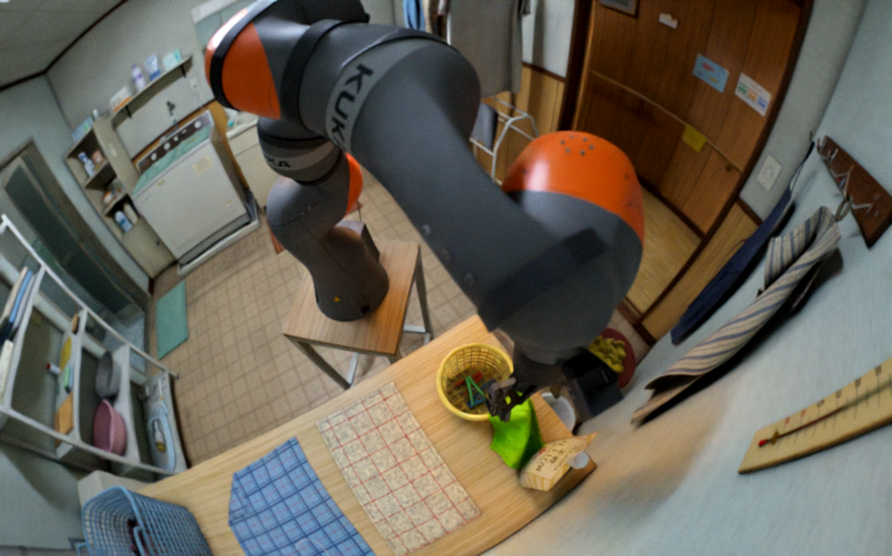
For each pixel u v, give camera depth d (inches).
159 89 47.52
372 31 7.20
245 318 68.34
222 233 82.31
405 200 8.11
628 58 68.46
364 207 88.83
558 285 6.52
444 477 21.58
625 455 18.20
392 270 37.99
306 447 22.96
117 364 35.32
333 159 19.22
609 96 85.48
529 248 6.47
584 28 37.57
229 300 71.63
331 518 19.16
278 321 67.80
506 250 6.68
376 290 34.22
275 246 81.44
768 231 17.10
